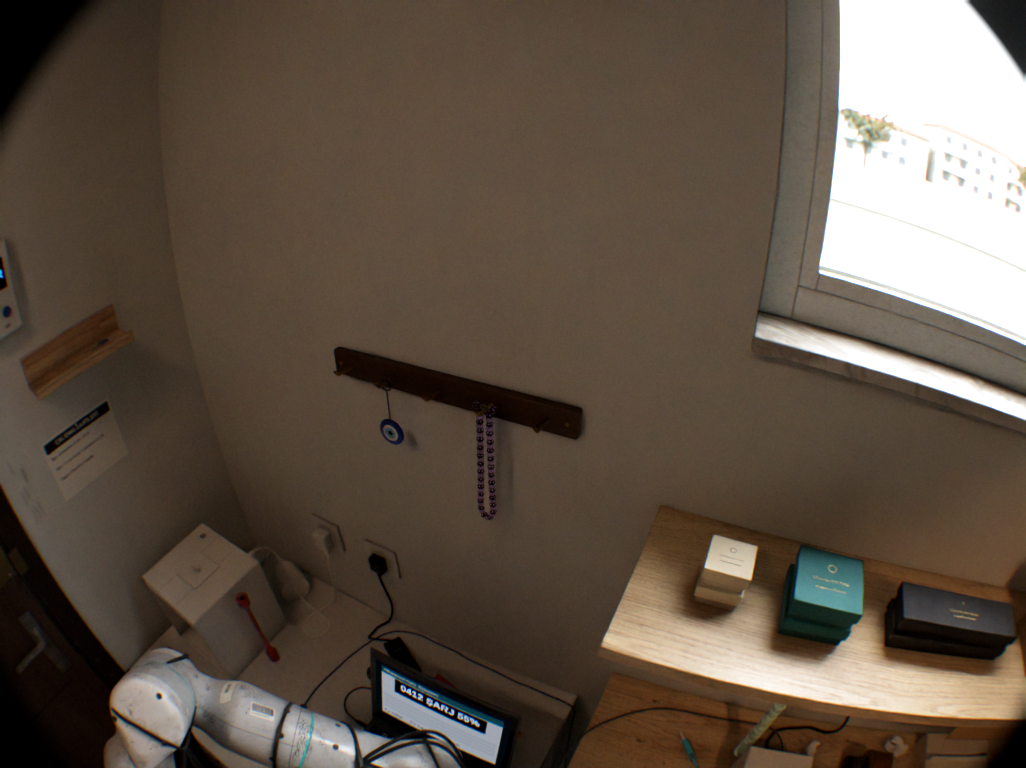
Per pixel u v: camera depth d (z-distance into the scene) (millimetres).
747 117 478
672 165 542
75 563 865
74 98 616
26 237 633
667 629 574
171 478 1140
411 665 1127
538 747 984
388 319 818
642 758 823
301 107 697
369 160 697
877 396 550
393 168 688
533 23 516
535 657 1095
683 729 871
